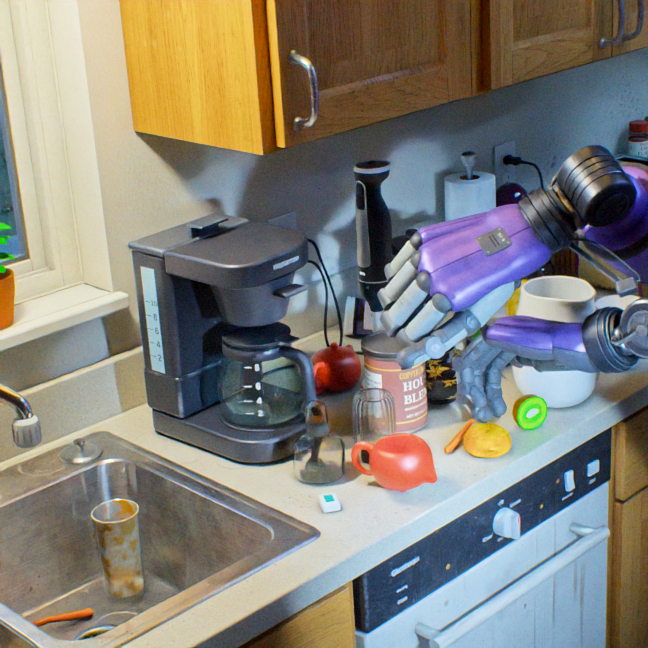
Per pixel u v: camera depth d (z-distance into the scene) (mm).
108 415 2188
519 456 1980
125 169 2131
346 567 1741
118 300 2140
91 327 2151
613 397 2156
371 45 1990
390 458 1840
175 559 2018
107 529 1952
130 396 2213
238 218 2108
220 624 1610
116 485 2061
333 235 2504
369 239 2085
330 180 2466
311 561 1734
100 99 2068
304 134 1930
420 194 2655
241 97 1905
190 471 1991
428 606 1939
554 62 2318
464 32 2131
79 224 2180
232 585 1691
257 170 2332
